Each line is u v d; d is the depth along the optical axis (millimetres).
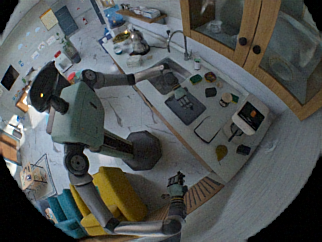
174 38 1202
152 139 1438
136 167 1275
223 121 775
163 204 1144
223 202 380
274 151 376
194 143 738
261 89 671
